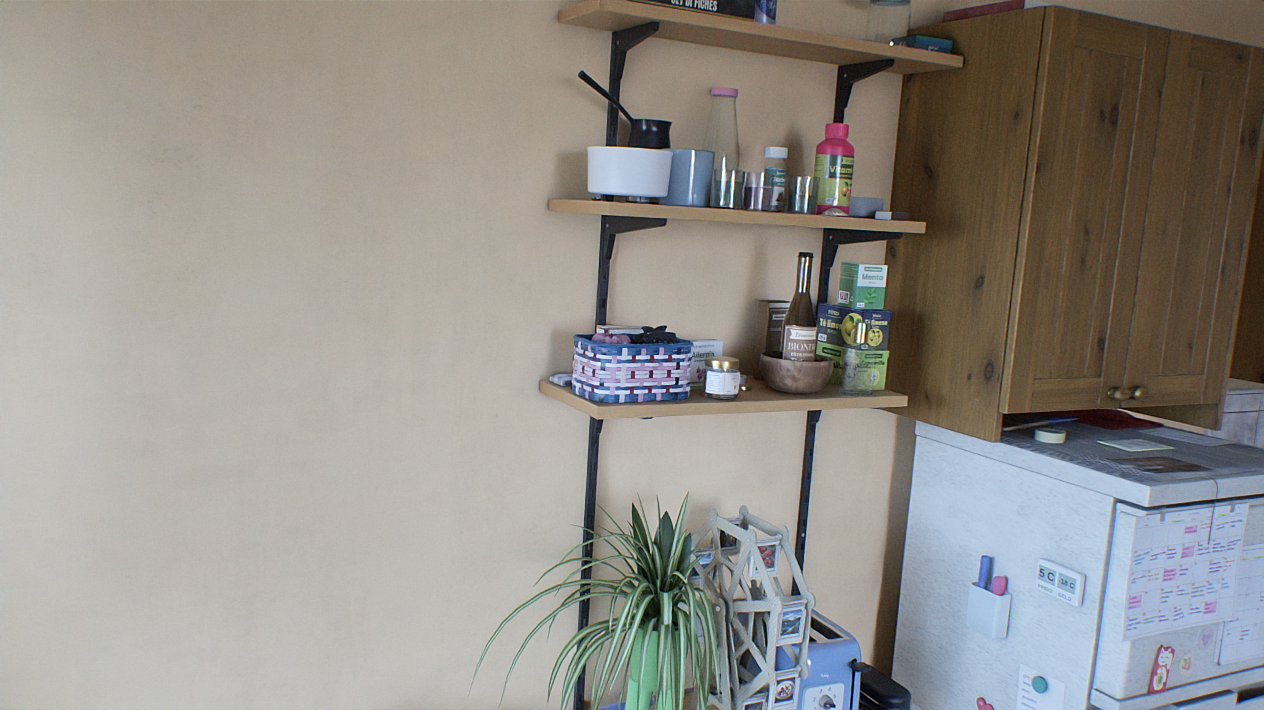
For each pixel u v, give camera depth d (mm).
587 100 1781
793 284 2041
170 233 1516
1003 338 1858
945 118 1978
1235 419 2758
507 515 1837
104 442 1520
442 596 1805
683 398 1706
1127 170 1907
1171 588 1732
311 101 1577
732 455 2039
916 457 2145
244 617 1654
